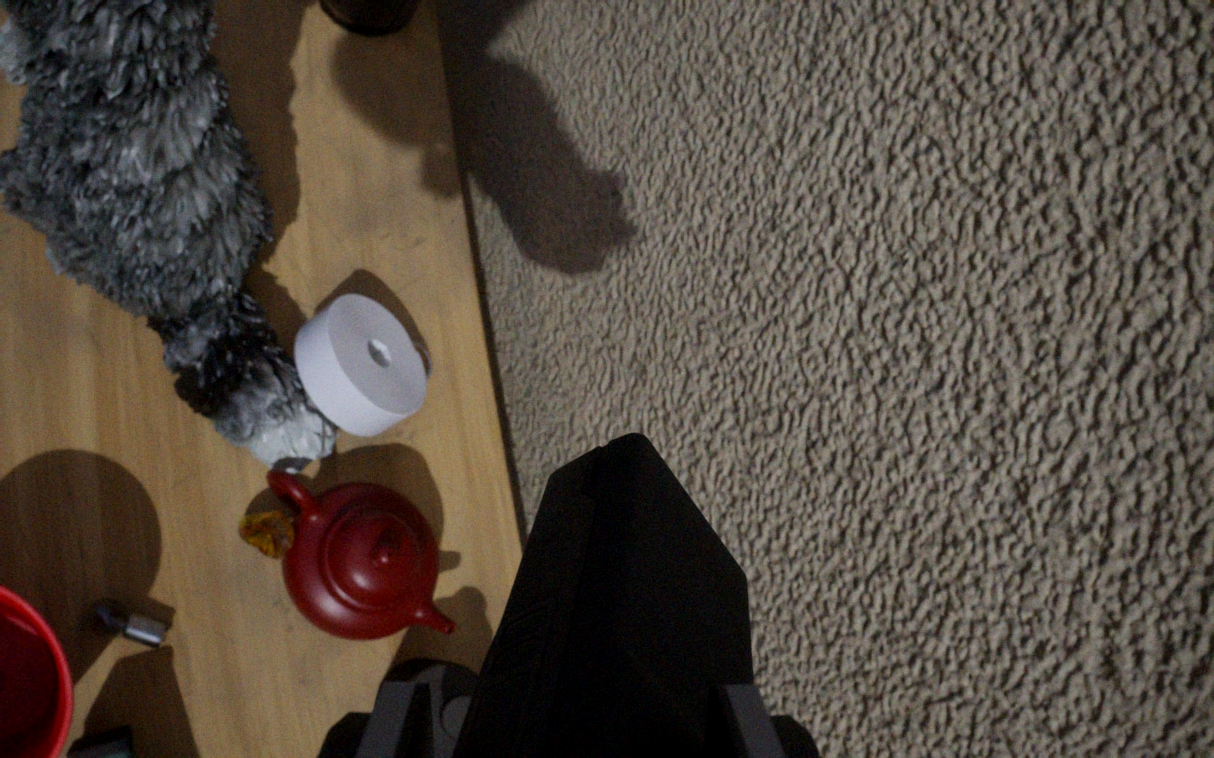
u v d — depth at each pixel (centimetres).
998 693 30.4
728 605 19.1
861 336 35.6
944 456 32.3
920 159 31.9
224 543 47.6
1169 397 24.1
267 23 56.1
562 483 20.1
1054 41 26.1
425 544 49.1
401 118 59.9
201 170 41.4
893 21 32.1
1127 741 25.5
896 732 35.1
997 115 28.6
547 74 57.1
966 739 31.8
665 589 16.3
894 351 34.1
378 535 45.0
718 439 44.6
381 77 59.8
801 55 36.8
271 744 46.1
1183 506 23.8
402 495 49.9
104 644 42.8
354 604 45.0
